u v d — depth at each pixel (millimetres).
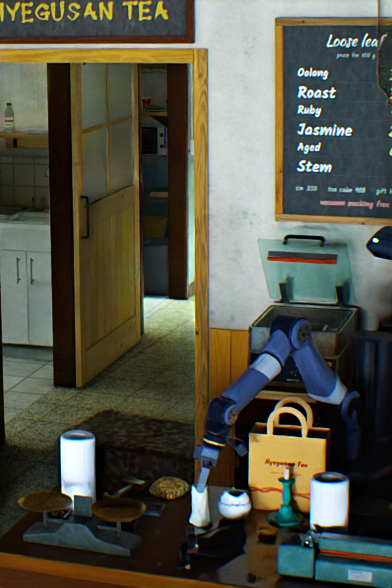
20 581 3599
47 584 3569
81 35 5515
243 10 5253
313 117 5198
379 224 5150
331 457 4051
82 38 5504
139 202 9085
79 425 6311
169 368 8430
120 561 3512
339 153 5179
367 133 5127
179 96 10012
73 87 7786
